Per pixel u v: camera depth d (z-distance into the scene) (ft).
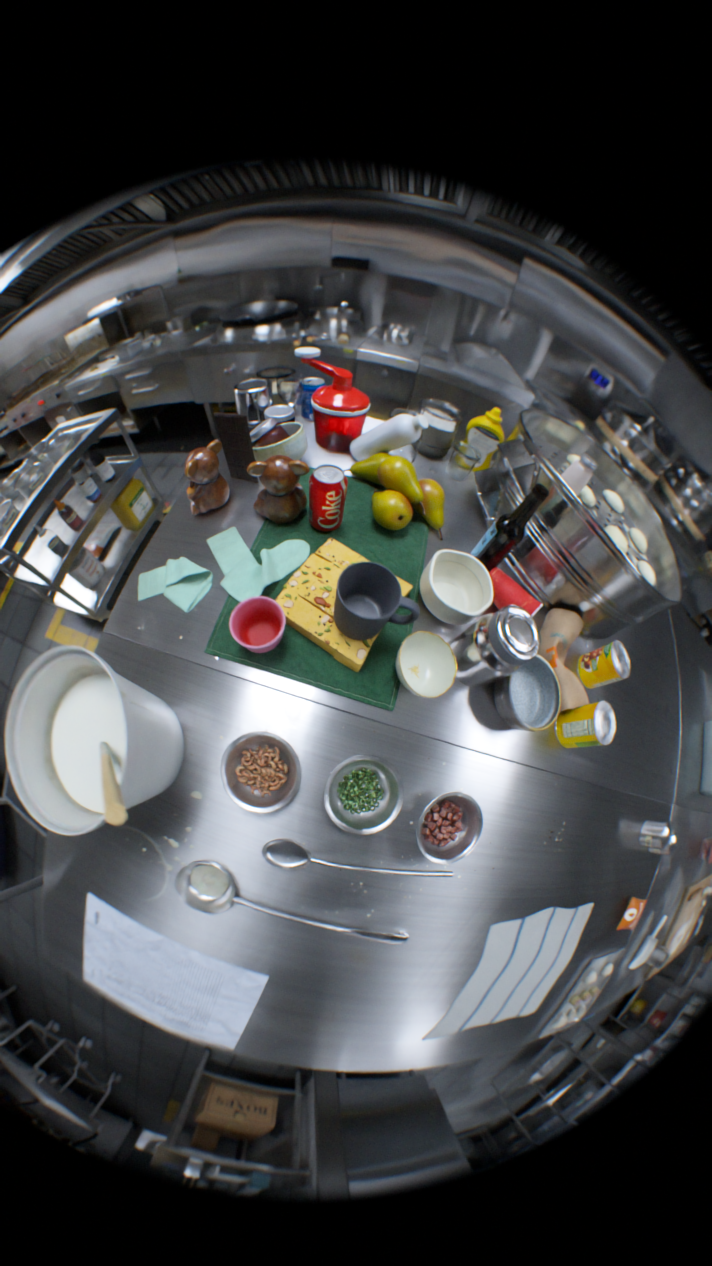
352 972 1.118
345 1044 0.940
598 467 1.300
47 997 2.412
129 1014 2.663
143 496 3.859
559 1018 0.718
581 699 1.253
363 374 3.091
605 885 1.110
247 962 1.138
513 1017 0.871
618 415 1.679
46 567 2.911
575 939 1.018
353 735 1.421
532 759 1.371
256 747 1.369
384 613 1.387
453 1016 0.957
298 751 1.407
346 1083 1.885
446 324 2.586
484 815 1.314
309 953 1.157
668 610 1.642
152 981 1.062
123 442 5.749
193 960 1.127
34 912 3.125
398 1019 0.994
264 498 1.521
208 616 1.563
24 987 2.344
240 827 1.324
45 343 2.627
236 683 1.481
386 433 1.423
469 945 1.123
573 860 1.201
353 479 1.779
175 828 1.317
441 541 1.677
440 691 1.327
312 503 1.456
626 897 1.036
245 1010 1.034
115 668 1.504
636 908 0.897
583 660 1.438
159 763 1.097
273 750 1.358
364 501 1.728
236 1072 2.308
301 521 1.686
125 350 2.757
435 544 1.670
